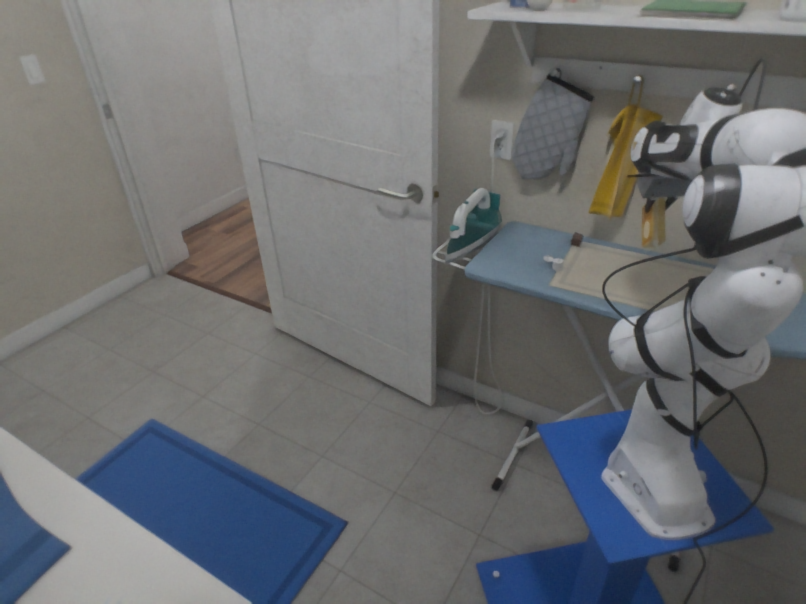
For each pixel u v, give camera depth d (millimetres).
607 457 1173
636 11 1238
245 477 2003
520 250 1593
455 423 2206
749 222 663
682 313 827
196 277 3204
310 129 1938
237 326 2792
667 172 1021
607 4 1360
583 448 1195
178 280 3182
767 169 669
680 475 1019
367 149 1808
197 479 2005
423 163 1694
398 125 1692
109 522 863
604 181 1508
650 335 898
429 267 1891
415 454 2081
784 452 1717
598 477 1131
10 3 2266
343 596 1644
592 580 1345
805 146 688
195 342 2691
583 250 1582
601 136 1526
